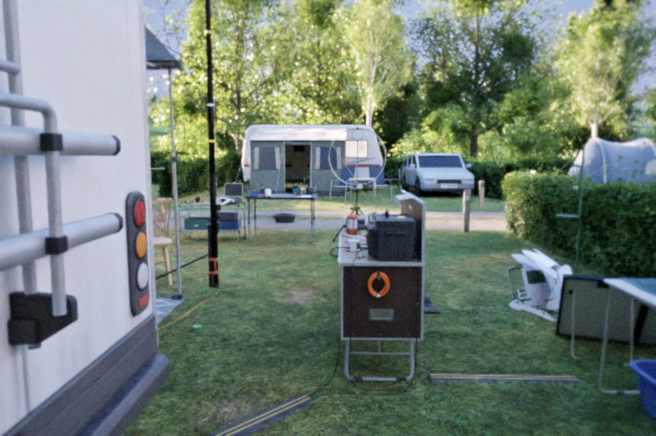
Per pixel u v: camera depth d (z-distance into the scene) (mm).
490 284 5106
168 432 2372
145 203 1889
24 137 1013
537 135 24476
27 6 1209
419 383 2838
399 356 3281
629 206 4744
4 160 1130
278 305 4415
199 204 7607
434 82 35558
